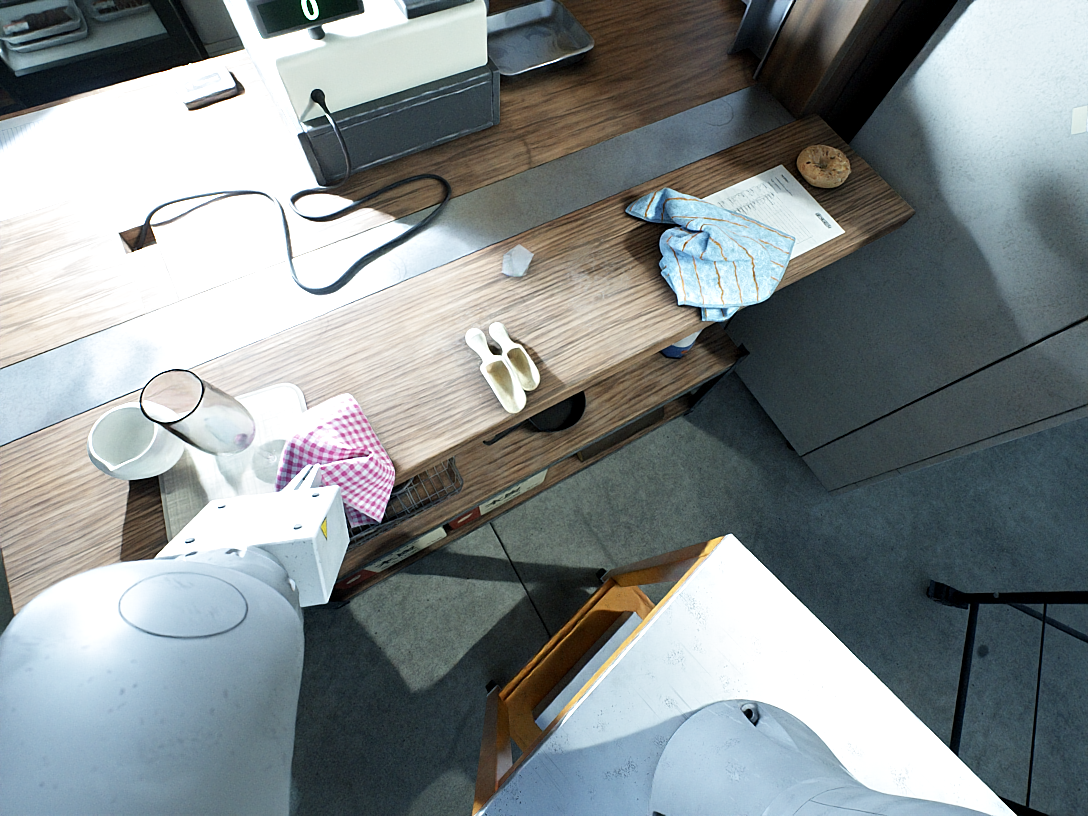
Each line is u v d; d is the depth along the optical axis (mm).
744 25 942
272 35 625
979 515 1620
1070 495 1667
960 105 828
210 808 141
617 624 1173
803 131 920
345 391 675
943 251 949
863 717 599
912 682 1423
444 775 1271
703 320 753
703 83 953
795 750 494
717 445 1649
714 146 891
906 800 332
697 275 760
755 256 738
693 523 1549
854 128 1125
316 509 385
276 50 645
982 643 1475
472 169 836
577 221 808
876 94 1042
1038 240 817
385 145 794
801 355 1381
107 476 614
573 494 1558
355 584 1348
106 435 591
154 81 862
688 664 608
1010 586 1542
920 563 1550
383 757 1276
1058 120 735
